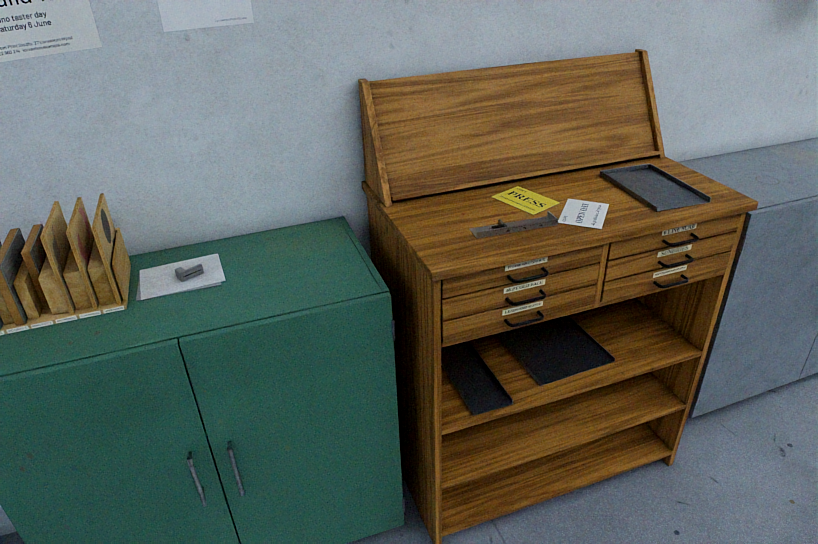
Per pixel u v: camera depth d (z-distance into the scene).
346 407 1.506
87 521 1.402
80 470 1.325
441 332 1.391
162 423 1.339
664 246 1.496
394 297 1.659
